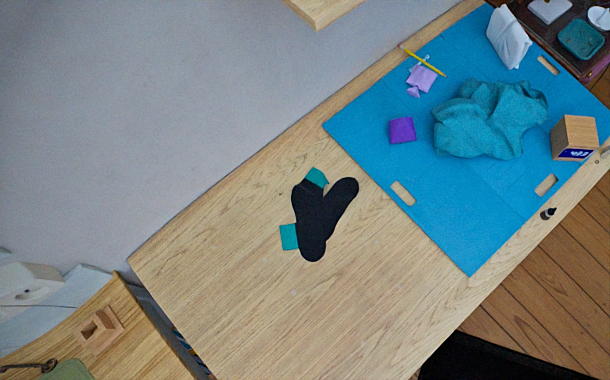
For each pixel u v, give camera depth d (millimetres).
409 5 972
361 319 897
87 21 461
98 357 826
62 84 490
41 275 664
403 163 989
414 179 981
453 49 1084
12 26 440
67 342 827
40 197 586
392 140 982
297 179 966
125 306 859
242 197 944
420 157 997
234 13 604
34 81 475
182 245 904
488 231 964
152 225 880
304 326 883
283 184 960
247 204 940
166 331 970
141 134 652
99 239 761
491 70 1078
